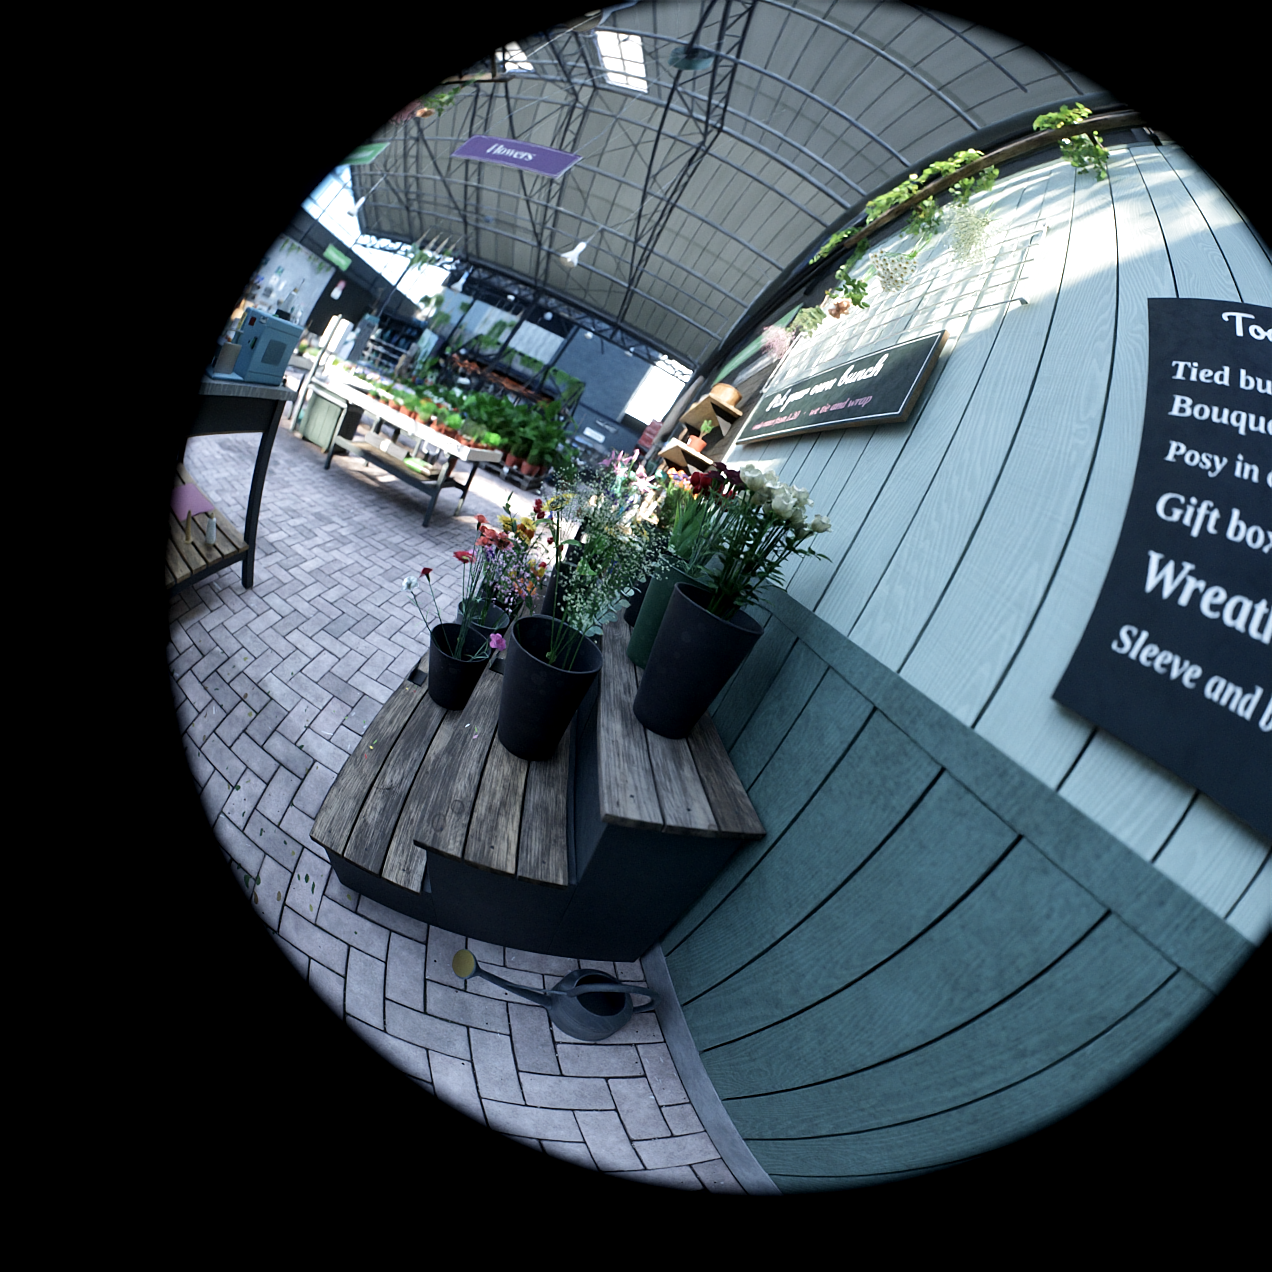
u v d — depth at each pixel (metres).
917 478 0.668
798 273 3.057
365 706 0.773
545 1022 0.330
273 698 0.390
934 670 0.484
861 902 0.387
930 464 0.651
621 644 1.026
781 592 0.902
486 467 5.976
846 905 0.401
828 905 0.421
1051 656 0.351
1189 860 0.114
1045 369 0.468
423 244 4.266
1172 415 0.244
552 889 0.474
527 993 0.341
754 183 4.088
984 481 0.527
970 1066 0.117
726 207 4.739
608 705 0.711
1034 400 0.478
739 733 0.804
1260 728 0.098
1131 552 0.283
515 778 0.615
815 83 1.360
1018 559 0.434
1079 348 0.407
